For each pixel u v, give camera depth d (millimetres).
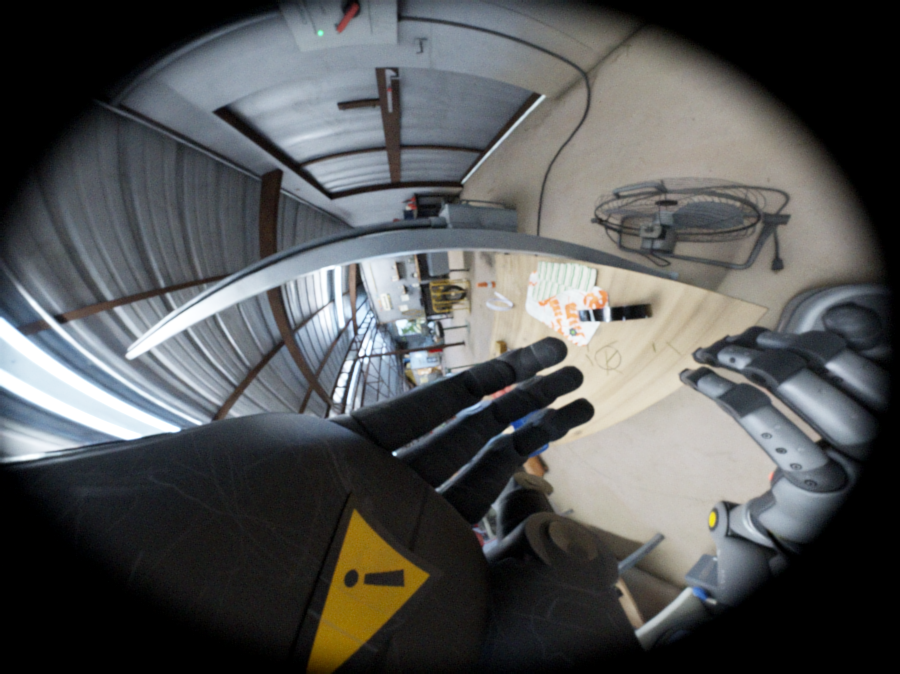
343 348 4773
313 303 2614
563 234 744
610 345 181
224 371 724
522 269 374
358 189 1343
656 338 100
